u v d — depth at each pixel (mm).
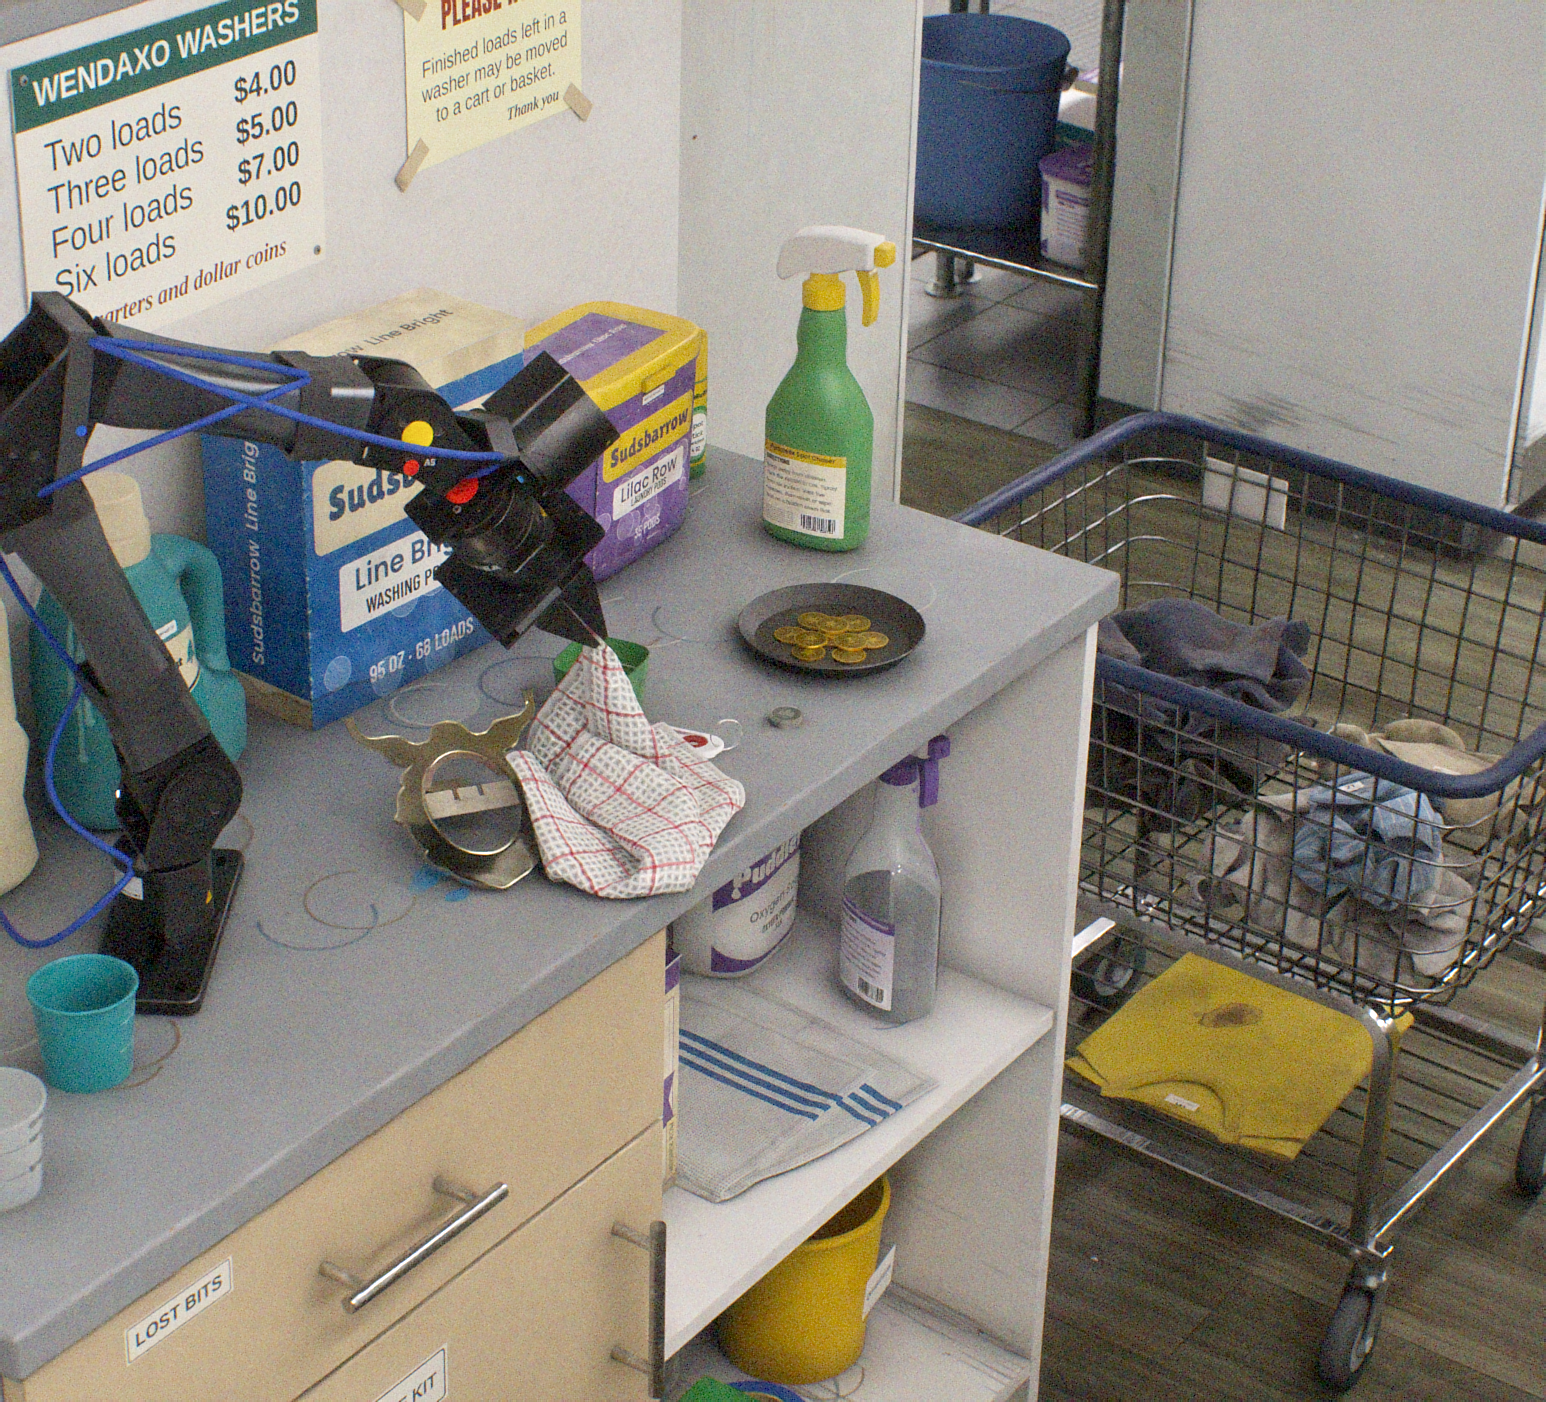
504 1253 2291
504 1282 2301
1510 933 3136
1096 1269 3408
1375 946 3134
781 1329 3035
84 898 2275
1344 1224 3486
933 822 2942
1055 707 2817
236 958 2215
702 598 2701
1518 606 3415
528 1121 2268
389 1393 2220
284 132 2486
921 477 5108
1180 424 3587
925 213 5350
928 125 5268
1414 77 4663
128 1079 2090
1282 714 4468
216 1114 2060
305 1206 2081
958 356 5537
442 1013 2164
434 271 2686
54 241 2323
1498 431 4786
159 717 2129
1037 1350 3116
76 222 2335
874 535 2814
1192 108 4886
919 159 5311
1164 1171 3339
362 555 2471
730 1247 2628
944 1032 2902
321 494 2415
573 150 2793
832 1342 3055
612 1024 2322
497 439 2148
